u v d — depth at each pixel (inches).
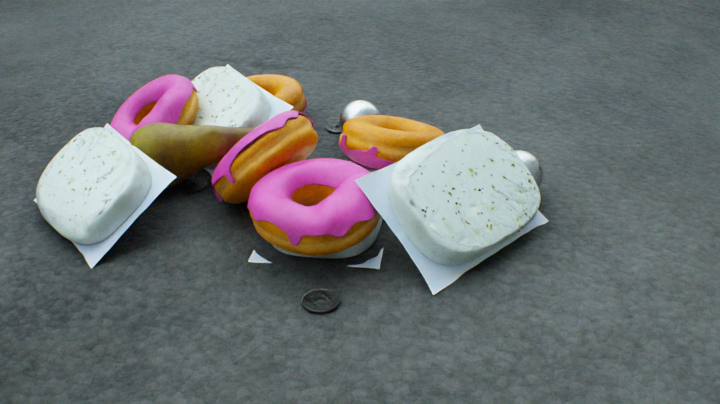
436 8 48.19
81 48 43.17
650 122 31.85
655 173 27.59
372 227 22.36
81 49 42.98
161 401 17.73
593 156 28.91
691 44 42.38
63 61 41.16
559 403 17.37
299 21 45.96
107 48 42.80
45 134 32.05
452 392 17.89
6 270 22.70
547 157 28.87
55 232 24.71
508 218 22.93
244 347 19.52
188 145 26.05
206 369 18.77
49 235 24.54
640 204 25.55
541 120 32.02
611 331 19.62
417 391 17.96
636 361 18.49
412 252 21.84
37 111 34.54
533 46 41.12
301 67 38.37
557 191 26.48
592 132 30.90
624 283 21.51
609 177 27.36
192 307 21.05
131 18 48.51
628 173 27.62
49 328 20.16
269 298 21.38
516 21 45.56
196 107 29.06
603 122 31.82
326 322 20.39
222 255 23.35
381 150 25.74
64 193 24.58
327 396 17.89
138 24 47.06
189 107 28.56
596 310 20.45
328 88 35.65
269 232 21.85
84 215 23.37
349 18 46.28
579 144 29.88
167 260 23.15
